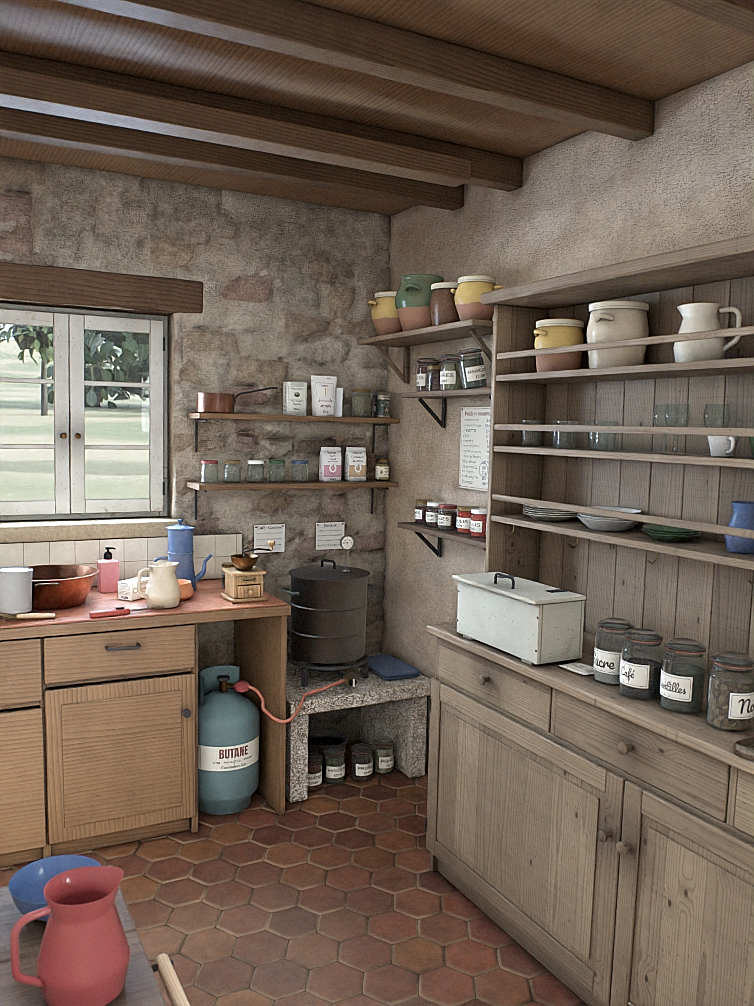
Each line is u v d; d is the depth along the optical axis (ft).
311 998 7.413
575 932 7.335
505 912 8.254
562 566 9.566
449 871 9.422
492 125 9.048
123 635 9.701
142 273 11.419
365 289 13.074
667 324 8.086
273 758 11.099
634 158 8.530
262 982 7.610
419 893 9.178
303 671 11.738
